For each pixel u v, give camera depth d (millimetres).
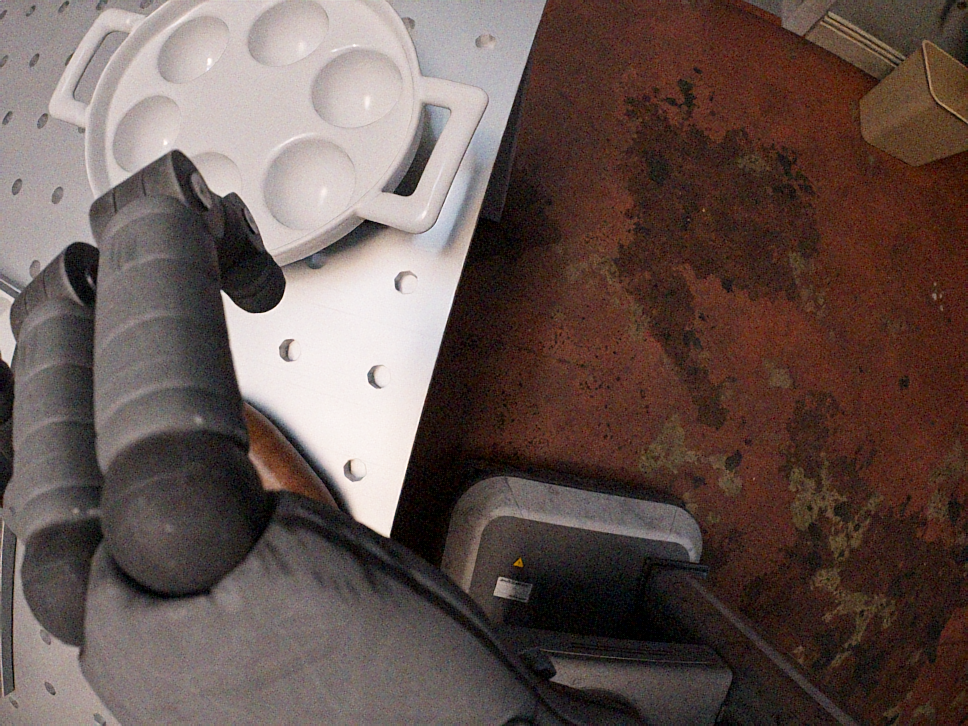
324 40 221
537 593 796
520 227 1058
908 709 1096
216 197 67
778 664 468
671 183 1079
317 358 256
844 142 1112
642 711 468
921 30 877
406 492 1033
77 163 249
